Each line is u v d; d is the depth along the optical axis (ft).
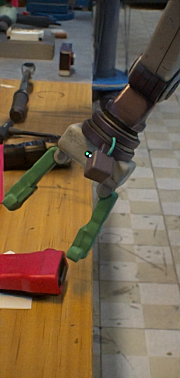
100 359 7.046
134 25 25.812
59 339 2.425
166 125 14.523
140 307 7.986
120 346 7.269
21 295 2.666
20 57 6.480
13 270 2.647
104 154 2.324
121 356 7.112
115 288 8.344
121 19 26.925
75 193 3.622
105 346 7.255
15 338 2.416
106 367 6.932
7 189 3.621
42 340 2.414
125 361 7.039
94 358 7.056
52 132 4.529
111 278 8.558
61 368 2.277
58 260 2.691
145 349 7.245
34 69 5.493
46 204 3.474
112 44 14.238
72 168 3.952
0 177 3.389
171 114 15.294
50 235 3.161
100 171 2.292
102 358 7.063
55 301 2.650
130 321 7.710
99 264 8.867
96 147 2.516
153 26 25.841
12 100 5.172
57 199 3.538
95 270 8.719
